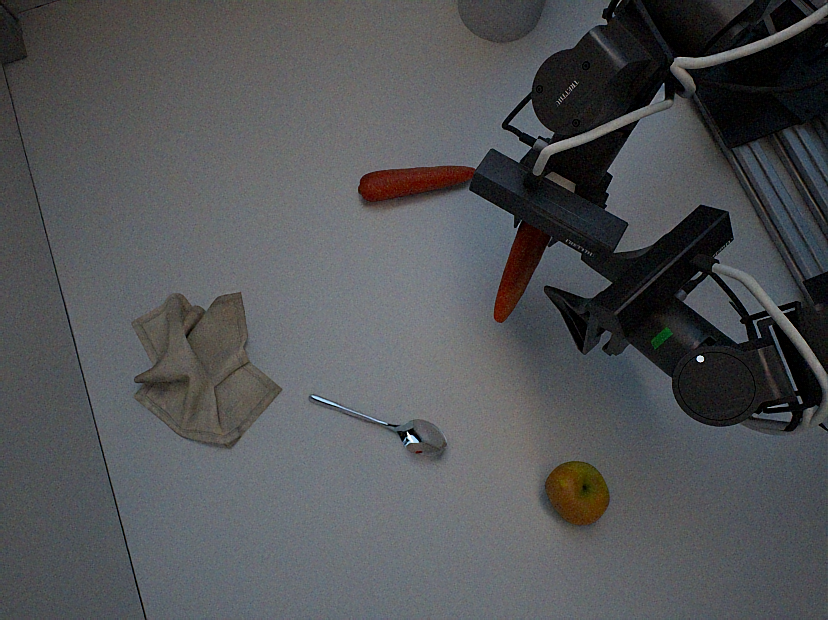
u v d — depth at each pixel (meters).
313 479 0.698
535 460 0.702
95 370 0.729
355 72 0.825
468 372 0.726
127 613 0.634
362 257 0.762
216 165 0.793
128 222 0.775
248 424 0.712
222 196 0.782
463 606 0.665
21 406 0.587
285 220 0.774
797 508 0.687
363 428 0.711
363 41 0.836
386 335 0.738
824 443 0.704
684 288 0.521
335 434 0.710
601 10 0.846
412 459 0.703
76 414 0.681
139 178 0.789
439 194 0.781
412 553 0.678
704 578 0.670
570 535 0.682
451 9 0.848
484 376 0.725
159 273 0.758
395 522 0.686
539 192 0.449
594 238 0.438
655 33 0.397
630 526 0.684
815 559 0.674
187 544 0.682
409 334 0.738
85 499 0.636
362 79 0.822
